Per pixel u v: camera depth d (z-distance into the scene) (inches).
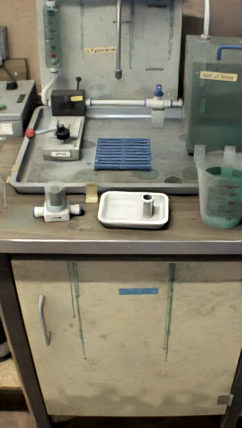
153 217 38.40
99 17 44.79
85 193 40.54
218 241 36.88
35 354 46.02
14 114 45.55
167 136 47.97
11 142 46.25
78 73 48.14
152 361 47.28
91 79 48.62
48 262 38.88
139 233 37.08
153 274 40.16
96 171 42.88
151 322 43.73
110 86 49.21
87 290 40.95
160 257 39.16
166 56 47.58
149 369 48.08
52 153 43.32
